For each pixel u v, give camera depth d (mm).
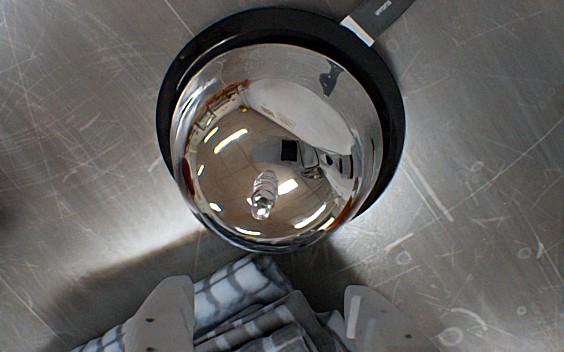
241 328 230
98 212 261
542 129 242
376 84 224
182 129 207
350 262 267
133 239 265
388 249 264
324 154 198
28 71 238
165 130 238
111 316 281
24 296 279
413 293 272
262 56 208
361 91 214
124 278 273
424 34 229
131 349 126
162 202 258
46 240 267
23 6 228
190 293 151
